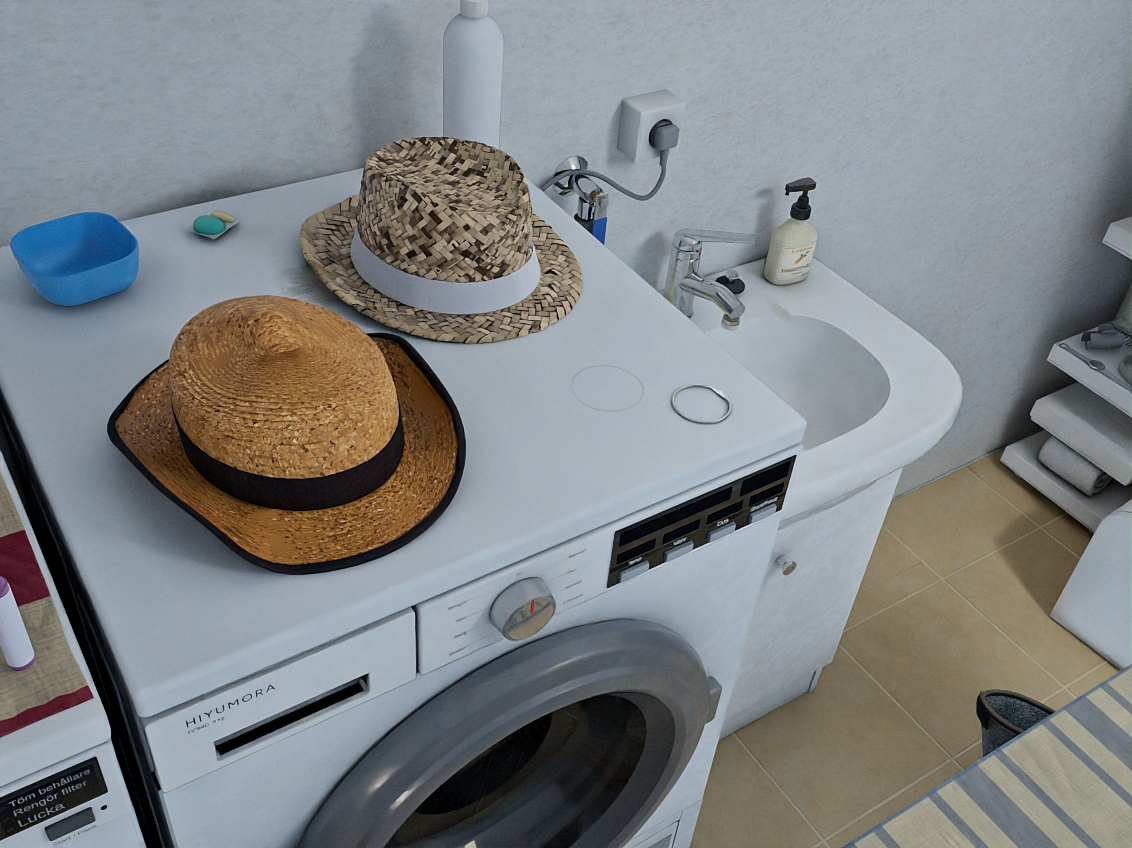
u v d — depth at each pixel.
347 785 0.925
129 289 1.080
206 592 0.811
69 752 0.730
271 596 0.812
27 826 0.748
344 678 0.851
